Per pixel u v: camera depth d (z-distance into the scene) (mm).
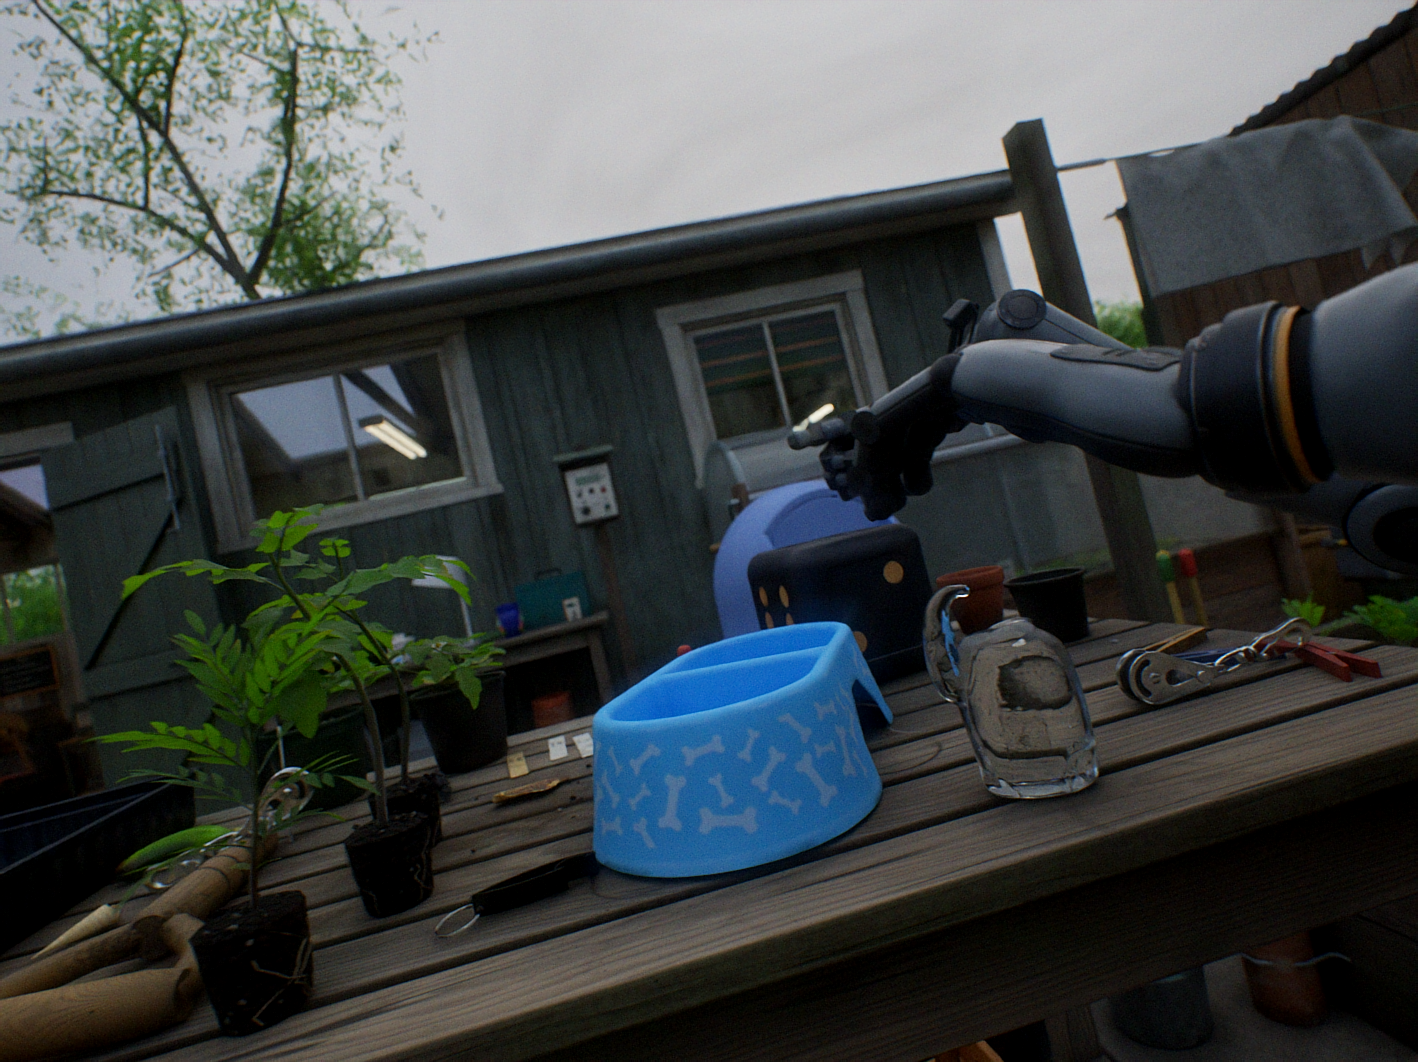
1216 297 3656
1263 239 1514
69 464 3057
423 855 455
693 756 404
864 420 350
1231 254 1535
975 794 420
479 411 3349
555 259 3254
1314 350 221
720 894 372
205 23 8174
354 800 761
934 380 318
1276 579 2757
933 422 381
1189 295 3803
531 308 3409
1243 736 413
